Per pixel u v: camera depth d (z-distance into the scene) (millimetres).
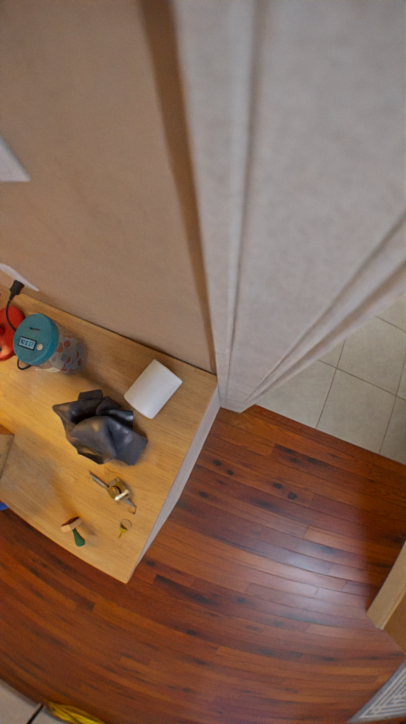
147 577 1193
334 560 1163
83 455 549
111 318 526
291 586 1146
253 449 1318
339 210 83
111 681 1001
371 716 761
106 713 904
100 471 597
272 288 156
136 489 585
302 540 1203
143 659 1057
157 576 1193
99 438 540
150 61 58
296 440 1316
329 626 1063
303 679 966
